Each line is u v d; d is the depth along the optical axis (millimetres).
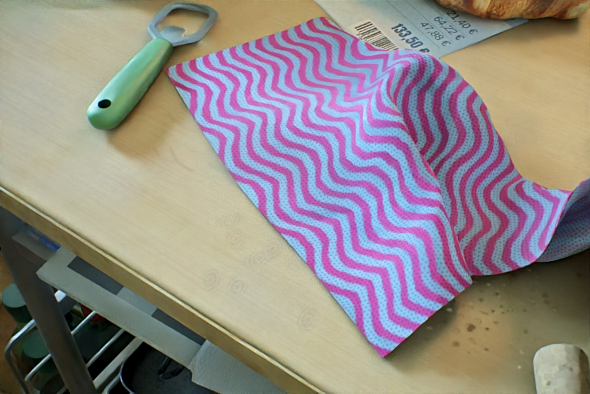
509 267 393
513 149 460
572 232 389
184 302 402
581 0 522
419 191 404
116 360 853
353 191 427
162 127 478
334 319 390
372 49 498
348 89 475
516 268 391
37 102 495
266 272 409
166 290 406
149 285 410
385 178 417
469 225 415
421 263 385
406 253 392
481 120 434
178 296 403
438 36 526
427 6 546
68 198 444
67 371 766
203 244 421
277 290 402
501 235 409
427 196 401
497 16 524
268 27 536
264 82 498
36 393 991
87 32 538
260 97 488
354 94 464
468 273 390
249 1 555
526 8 522
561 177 446
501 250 402
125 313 528
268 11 548
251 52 518
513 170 441
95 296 536
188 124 479
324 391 369
